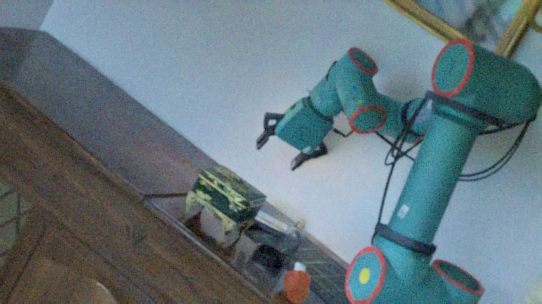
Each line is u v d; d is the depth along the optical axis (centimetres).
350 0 364.8
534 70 343.4
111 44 397.0
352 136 364.6
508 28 344.1
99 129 356.3
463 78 299.5
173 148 370.6
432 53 355.0
